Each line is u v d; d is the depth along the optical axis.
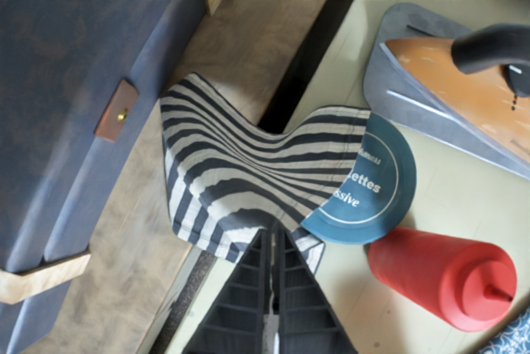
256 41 0.418
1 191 0.248
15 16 0.258
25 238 0.252
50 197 0.261
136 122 0.365
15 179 0.249
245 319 0.130
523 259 0.392
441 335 0.382
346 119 0.307
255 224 0.183
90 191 0.330
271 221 0.172
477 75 0.331
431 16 0.397
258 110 0.412
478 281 0.219
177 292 1.033
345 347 0.117
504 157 0.389
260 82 0.415
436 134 0.387
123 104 0.305
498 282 0.219
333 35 0.816
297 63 0.984
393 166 0.317
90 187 0.326
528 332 0.381
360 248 0.386
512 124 0.342
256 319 0.129
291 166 0.287
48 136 0.253
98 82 0.262
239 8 0.420
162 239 0.398
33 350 0.382
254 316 0.128
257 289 0.135
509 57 0.278
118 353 0.387
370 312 0.381
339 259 0.384
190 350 0.113
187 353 0.113
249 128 0.377
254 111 0.412
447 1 0.410
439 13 0.409
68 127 0.256
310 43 0.910
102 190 0.358
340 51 0.400
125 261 0.395
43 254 0.299
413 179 0.317
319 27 0.813
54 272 0.310
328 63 0.398
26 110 0.253
